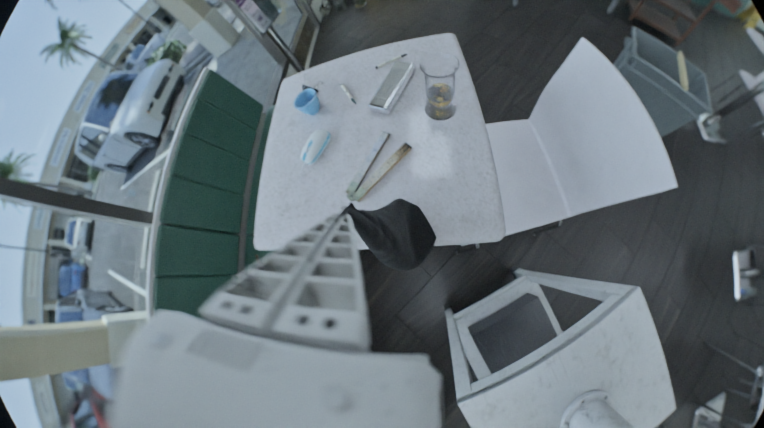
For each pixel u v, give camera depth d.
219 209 0.760
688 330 0.494
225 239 0.775
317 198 0.418
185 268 0.591
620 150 0.321
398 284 1.080
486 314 0.746
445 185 0.353
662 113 0.634
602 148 0.370
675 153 0.699
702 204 0.580
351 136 0.428
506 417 0.257
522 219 0.575
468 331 0.750
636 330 0.218
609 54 0.940
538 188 0.589
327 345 0.058
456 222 0.336
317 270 0.095
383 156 0.397
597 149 0.386
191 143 0.638
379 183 0.387
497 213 0.320
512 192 0.604
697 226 0.583
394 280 1.090
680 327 0.525
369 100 0.437
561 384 0.244
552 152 0.571
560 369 0.252
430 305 1.014
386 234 0.207
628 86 0.258
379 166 0.395
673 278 0.610
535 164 0.608
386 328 1.046
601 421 0.161
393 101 0.400
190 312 0.575
